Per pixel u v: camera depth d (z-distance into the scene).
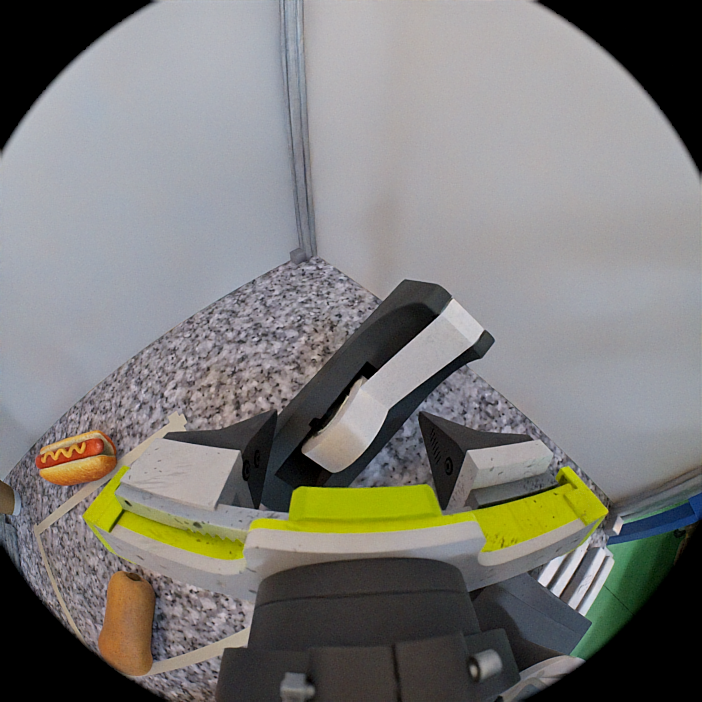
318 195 0.327
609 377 0.149
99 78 0.071
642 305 0.103
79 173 0.127
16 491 0.136
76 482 0.171
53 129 0.071
